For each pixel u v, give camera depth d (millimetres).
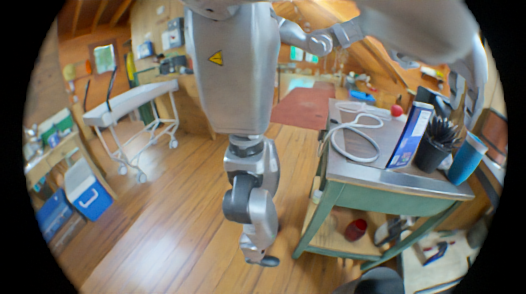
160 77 1622
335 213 715
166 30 1597
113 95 2373
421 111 196
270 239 392
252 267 679
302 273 636
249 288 568
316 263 679
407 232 519
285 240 829
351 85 3743
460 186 184
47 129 386
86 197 635
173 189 1151
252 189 349
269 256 719
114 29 1781
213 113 257
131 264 534
